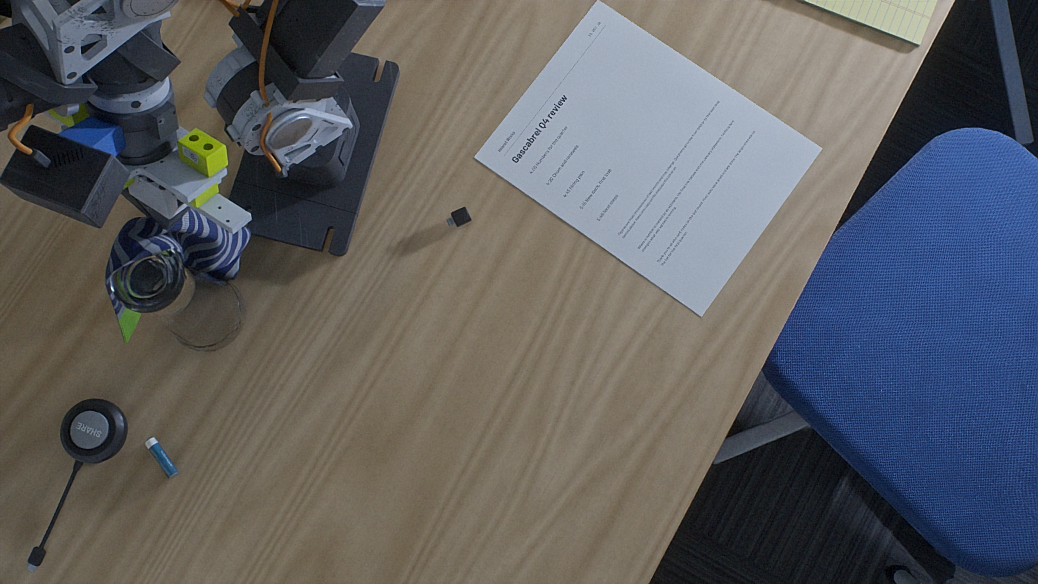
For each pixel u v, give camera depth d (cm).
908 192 130.6
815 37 106.3
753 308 100.7
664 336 100.2
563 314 100.8
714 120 104.5
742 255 101.7
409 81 105.8
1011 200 129.9
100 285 101.9
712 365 99.6
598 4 107.2
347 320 100.9
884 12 106.2
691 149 103.9
